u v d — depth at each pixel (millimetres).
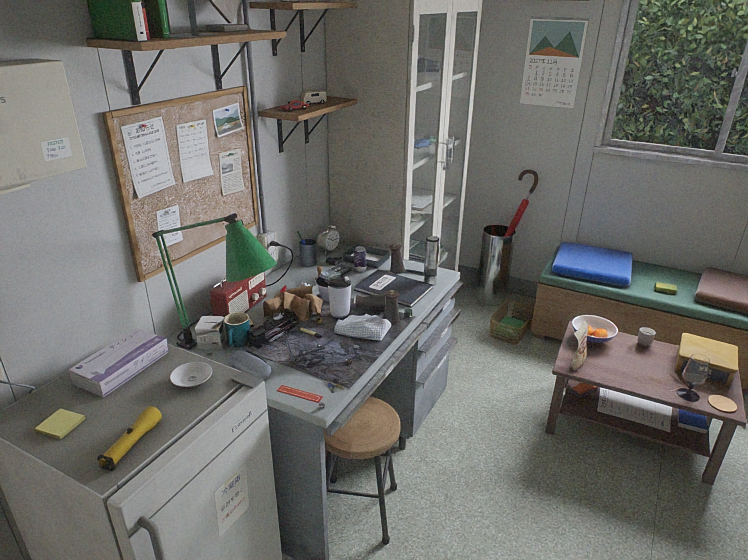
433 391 2467
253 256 1507
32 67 1220
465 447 2447
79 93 1429
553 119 3149
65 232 1483
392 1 2111
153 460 1256
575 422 2600
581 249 3191
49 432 1298
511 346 3155
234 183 2003
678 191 2996
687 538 2051
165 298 1856
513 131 3282
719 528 2092
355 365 1762
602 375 2332
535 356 3071
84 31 1403
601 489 2249
